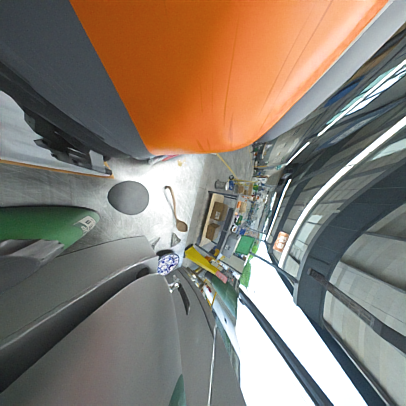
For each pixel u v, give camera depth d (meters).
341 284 3.410
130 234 0.335
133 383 0.135
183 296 0.262
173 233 0.540
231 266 1.658
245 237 1.947
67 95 0.062
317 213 4.554
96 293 0.187
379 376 3.112
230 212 1.766
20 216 0.165
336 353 3.336
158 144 0.064
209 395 0.394
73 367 0.139
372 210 3.170
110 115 0.057
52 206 0.206
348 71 0.195
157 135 0.054
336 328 3.565
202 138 0.050
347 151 5.546
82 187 0.224
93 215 0.222
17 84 0.084
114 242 0.285
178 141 0.056
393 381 2.982
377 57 4.322
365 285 3.115
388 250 3.009
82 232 0.177
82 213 0.206
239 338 2.433
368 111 5.767
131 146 0.078
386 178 3.168
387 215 3.244
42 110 0.093
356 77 4.545
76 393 0.131
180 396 0.155
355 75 4.499
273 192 10.106
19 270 0.125
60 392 0.132
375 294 3.036
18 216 0.164
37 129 0.122
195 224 2.176
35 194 0.205
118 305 0.165
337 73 0.191
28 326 0.162
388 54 4.482
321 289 3.552
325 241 3.418
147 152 0.086
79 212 0.205
